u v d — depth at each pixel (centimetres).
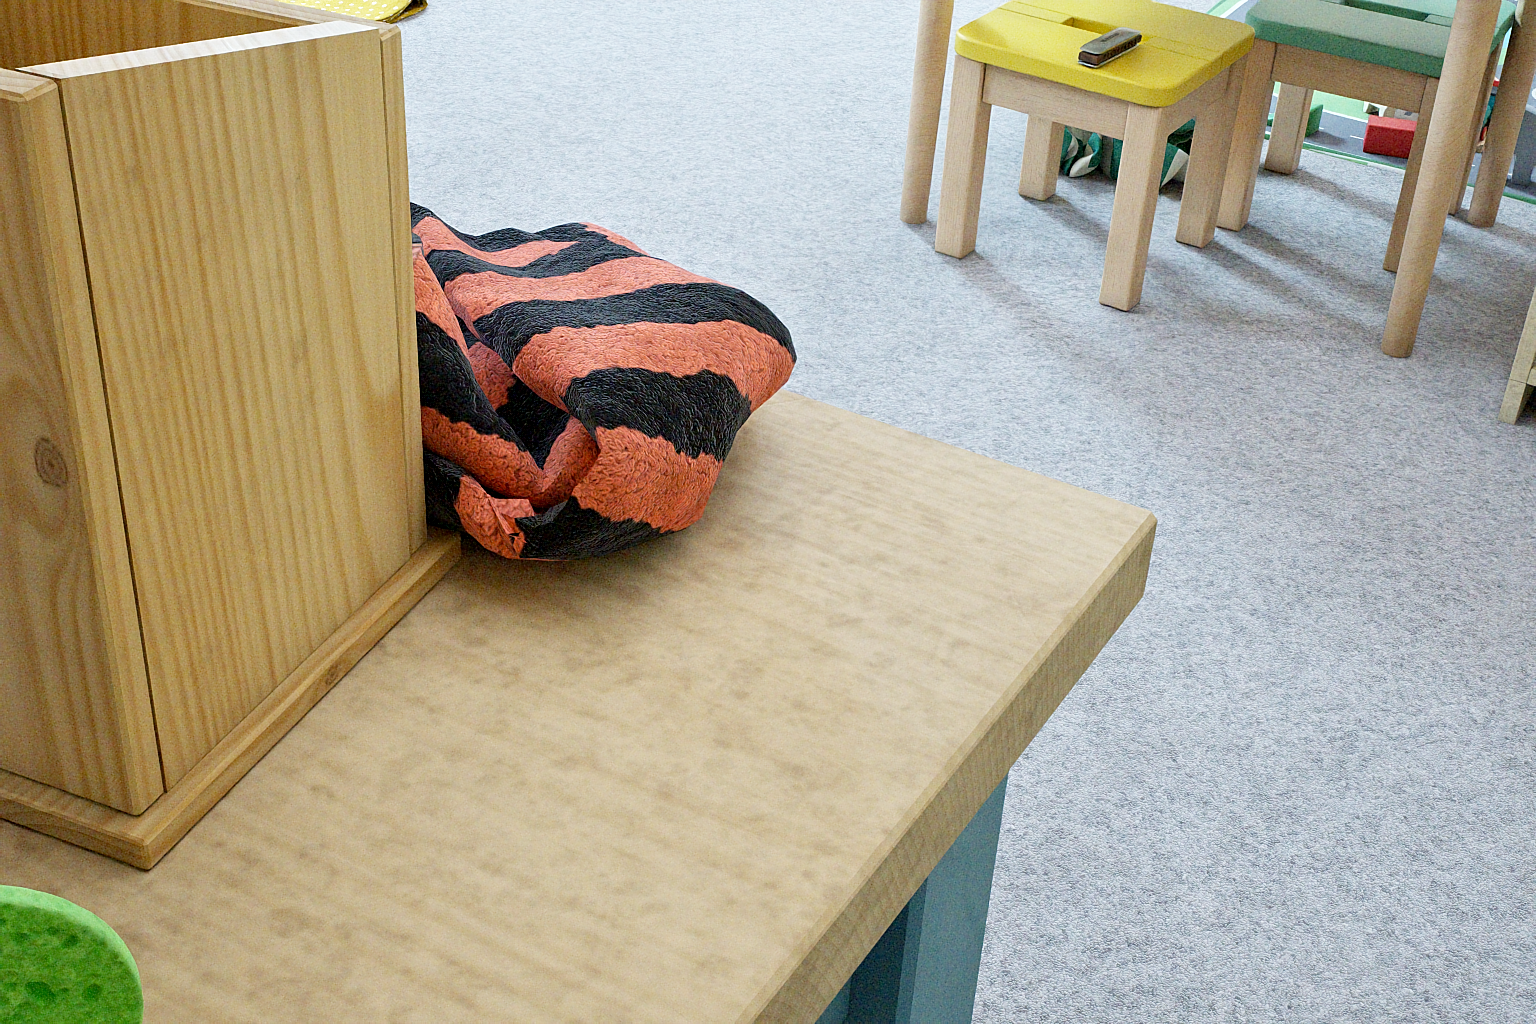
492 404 49.4
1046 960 140.1
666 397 46.6
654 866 39.6
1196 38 225.1
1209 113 233.3
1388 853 151.3
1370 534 189.2
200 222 35.8
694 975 37.2
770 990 37.1
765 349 50.1
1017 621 47.2
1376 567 184.4
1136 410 207.2
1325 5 237.3
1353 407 210.1
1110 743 160.8
